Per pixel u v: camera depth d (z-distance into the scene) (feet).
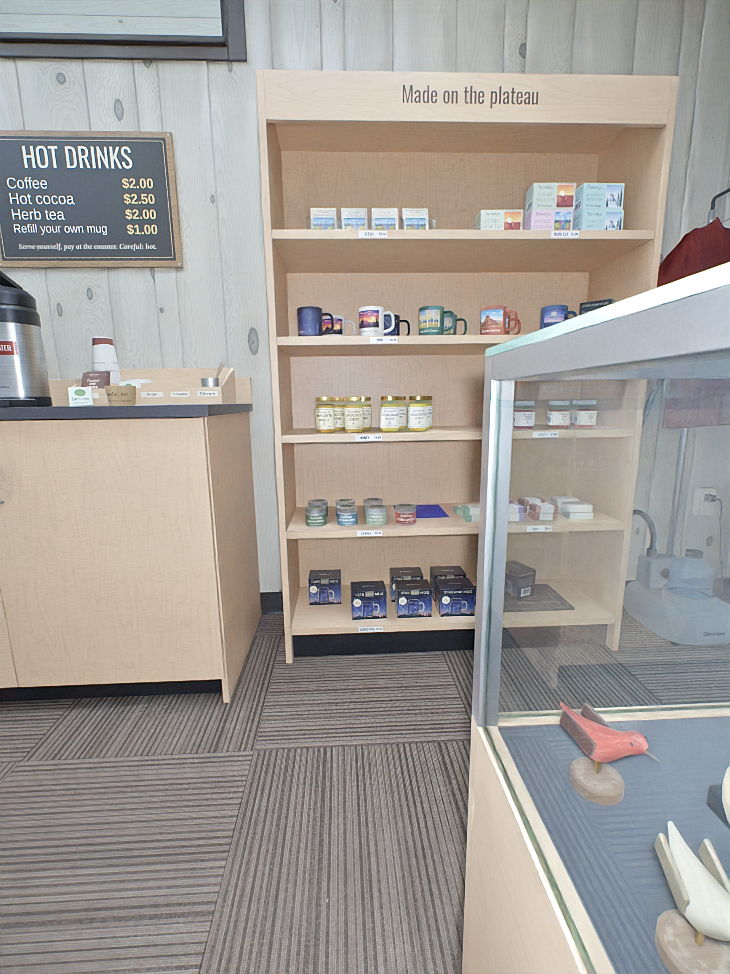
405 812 3.301
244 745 3.969
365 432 4.943
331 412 4.844
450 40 5.173
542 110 4.219
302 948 2.489
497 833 1.388
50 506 4.011
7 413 3.789
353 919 2.625
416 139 5.051
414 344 4.633
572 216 4.582
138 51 5.015
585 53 5.261
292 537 4.929
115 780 3.620
